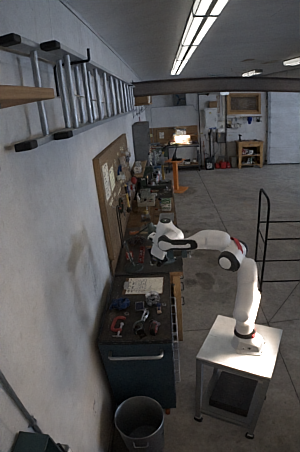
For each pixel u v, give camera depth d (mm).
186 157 9634
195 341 2848
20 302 953
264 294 3421
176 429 1971
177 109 8959
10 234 929
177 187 7540
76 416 1308
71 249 1557
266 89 4550
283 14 1924
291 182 7570
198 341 2843
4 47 858
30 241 1078
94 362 1761
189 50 3278
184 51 3336
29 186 1093
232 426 1940
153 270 2534
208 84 4554
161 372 1822
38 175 1181
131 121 4932
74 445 1205
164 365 1788
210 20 1946
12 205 953
